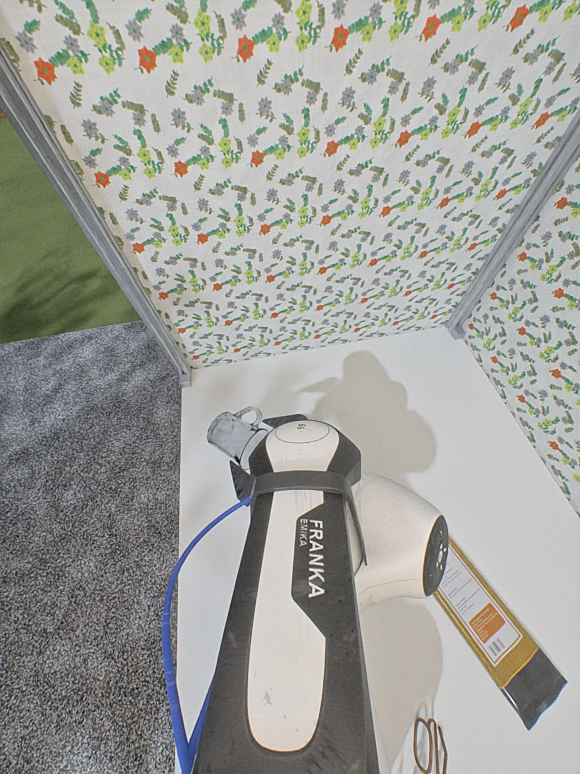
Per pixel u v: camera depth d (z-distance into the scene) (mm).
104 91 372
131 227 516
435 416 775
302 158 474
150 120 403
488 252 712
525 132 501
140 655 1097
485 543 618
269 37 359
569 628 541
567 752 463
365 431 762
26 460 1525
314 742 95
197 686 523
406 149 490
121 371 1802
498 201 601
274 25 351
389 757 469
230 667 116
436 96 437
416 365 863
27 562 1277
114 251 516
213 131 425
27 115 356
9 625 1163
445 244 669
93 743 984
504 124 485
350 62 390
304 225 570
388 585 248
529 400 709
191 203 501
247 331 795
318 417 789
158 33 341
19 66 343
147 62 358
